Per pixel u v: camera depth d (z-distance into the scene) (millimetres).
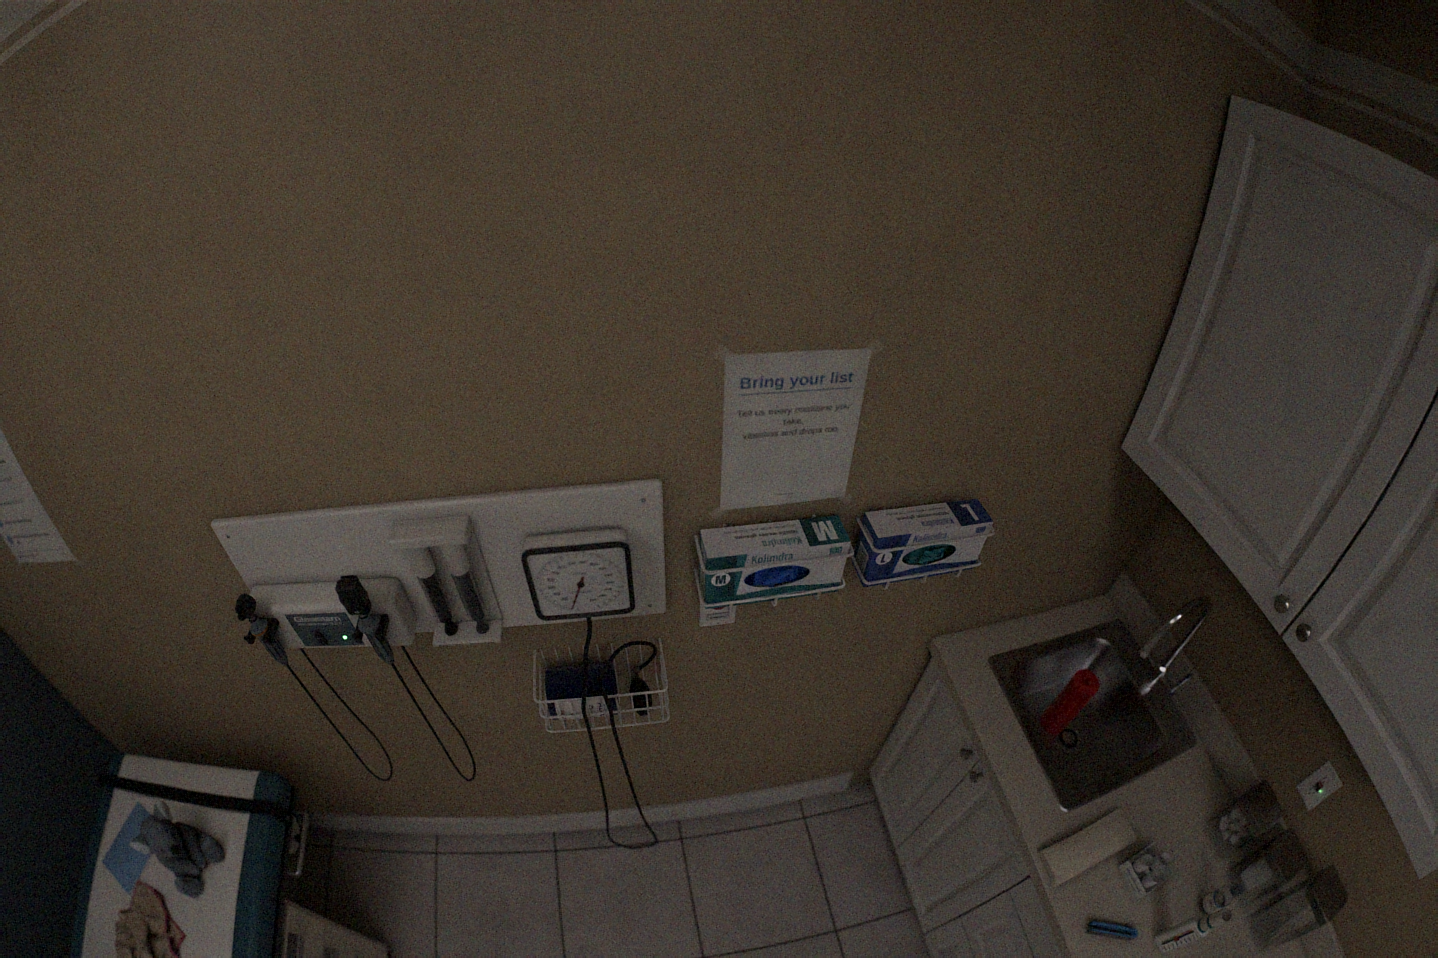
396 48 474
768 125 616
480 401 778
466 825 1667
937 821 1376
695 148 622
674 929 1531
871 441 947
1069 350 897
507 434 819
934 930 1339
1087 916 798
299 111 484
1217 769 994
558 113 567
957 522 1013
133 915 639
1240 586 1003
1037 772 1070
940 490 1050
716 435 886
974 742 1170
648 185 642
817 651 1307
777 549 954
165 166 457
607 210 652
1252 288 676
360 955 1141
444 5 457
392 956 1327
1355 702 488
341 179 551
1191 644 1152
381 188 572
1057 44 565
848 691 1462
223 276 573
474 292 681
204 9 356
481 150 575
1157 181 706
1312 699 761
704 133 612
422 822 1625
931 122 633
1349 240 461
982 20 545
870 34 554
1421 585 392
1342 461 544
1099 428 1032
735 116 604
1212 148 667
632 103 576
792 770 1741
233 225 539
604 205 647
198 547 821
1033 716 1358
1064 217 737
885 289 779
